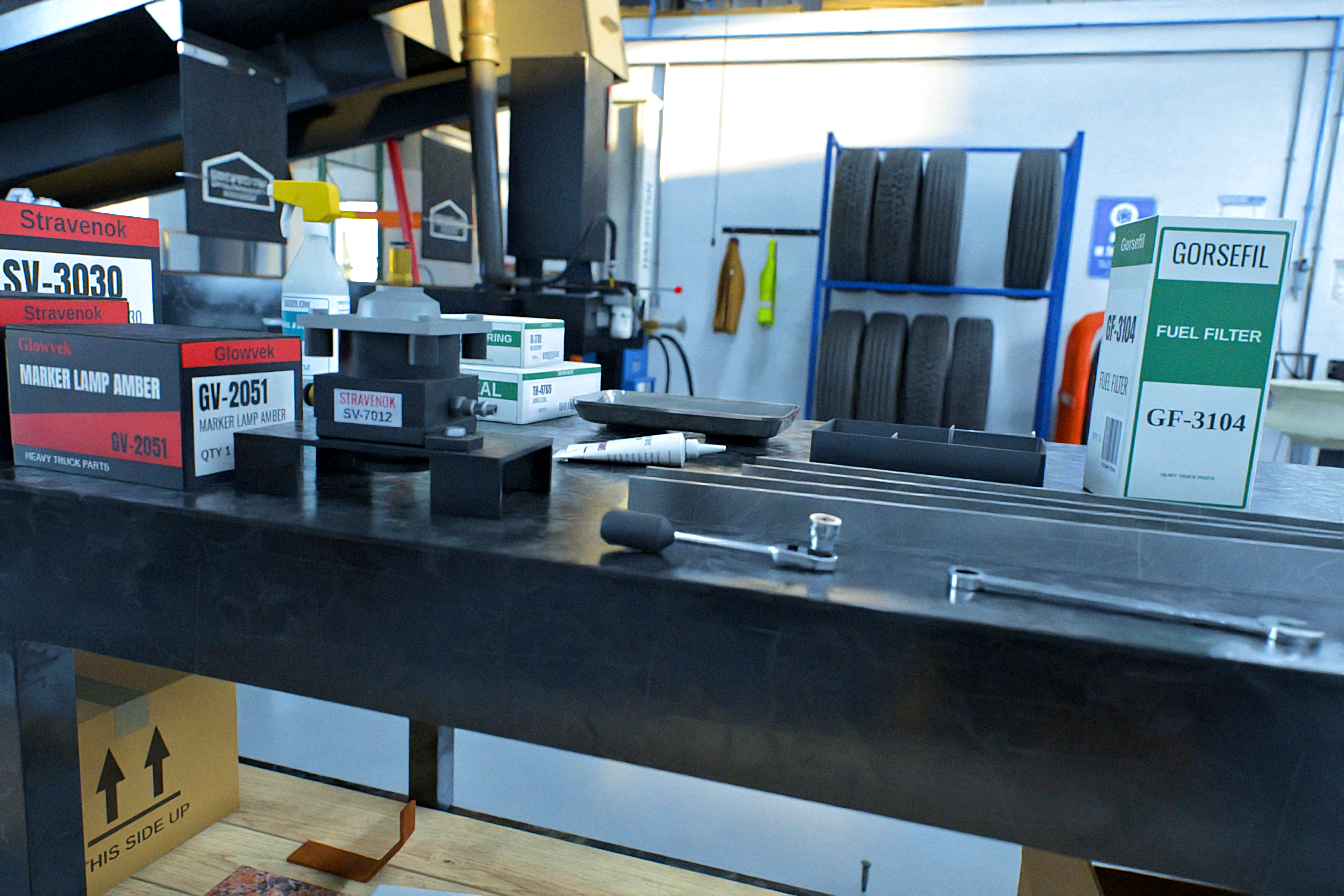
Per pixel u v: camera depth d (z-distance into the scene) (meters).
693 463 0.852
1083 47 6.660
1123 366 0.754
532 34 5.028
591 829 1.944
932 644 0.465
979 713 0.463
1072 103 6.733
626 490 0.716
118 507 0.612
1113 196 6.741
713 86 7.482
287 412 0.724
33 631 0.653
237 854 1.249
